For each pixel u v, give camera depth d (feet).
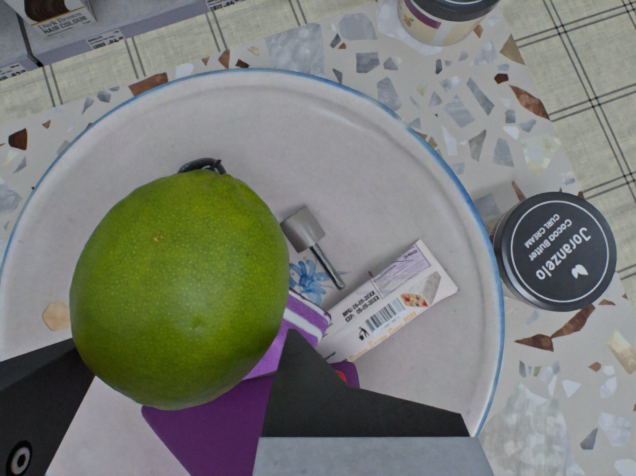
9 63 2.255
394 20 1.265
